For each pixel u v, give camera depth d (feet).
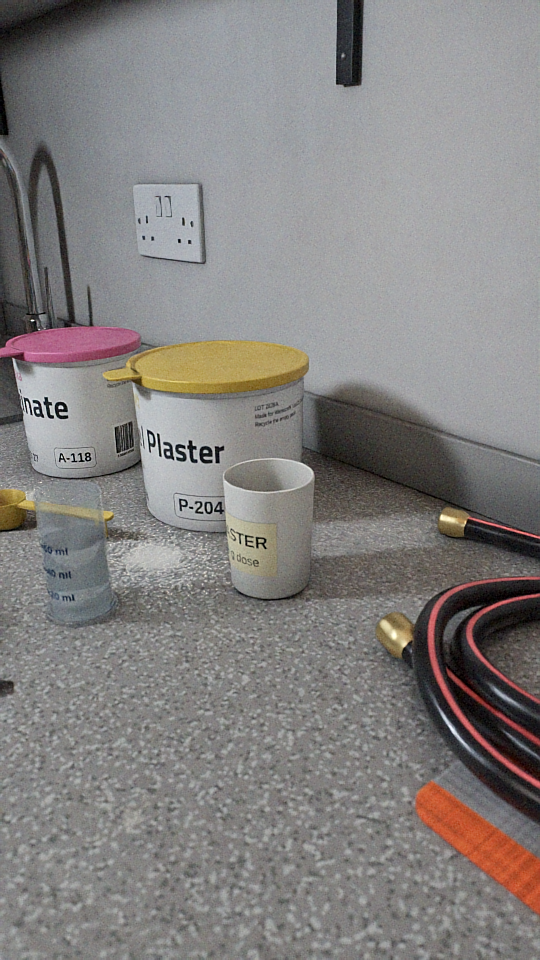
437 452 2.101
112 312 3.502
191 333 3.011
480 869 1.002
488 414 1.975
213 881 0.992
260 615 1.594
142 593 1.687
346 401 2.394
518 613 1.508
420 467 2.167
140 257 3.172
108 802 1.122
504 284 1.838
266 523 1.565
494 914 0.941
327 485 2.257
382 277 2.141
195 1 2.471
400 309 2.119
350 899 0.964
